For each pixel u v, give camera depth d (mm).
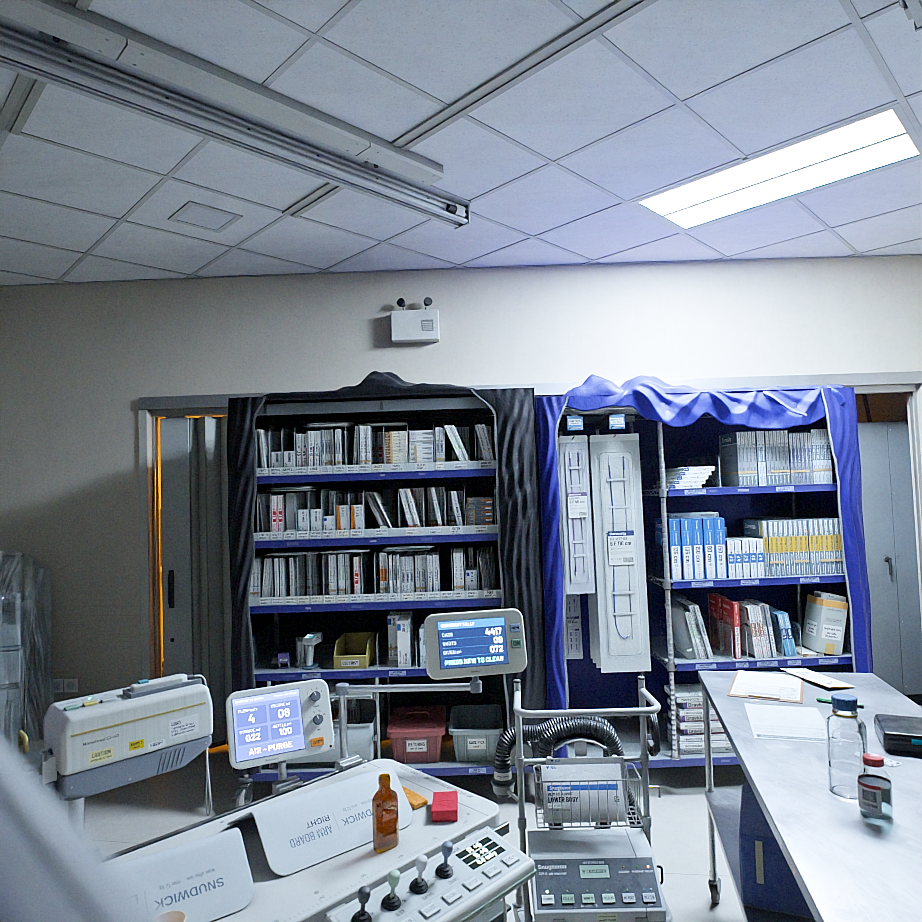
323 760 3330
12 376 4165
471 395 3535
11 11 1777
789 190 3215
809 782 1525
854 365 4169
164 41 2018
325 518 3383
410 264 4099
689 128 2626
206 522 4156
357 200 3179
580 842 2116
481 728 3700
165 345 4175
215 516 4196
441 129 2555
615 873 1990
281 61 2136
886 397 4917
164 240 3573
